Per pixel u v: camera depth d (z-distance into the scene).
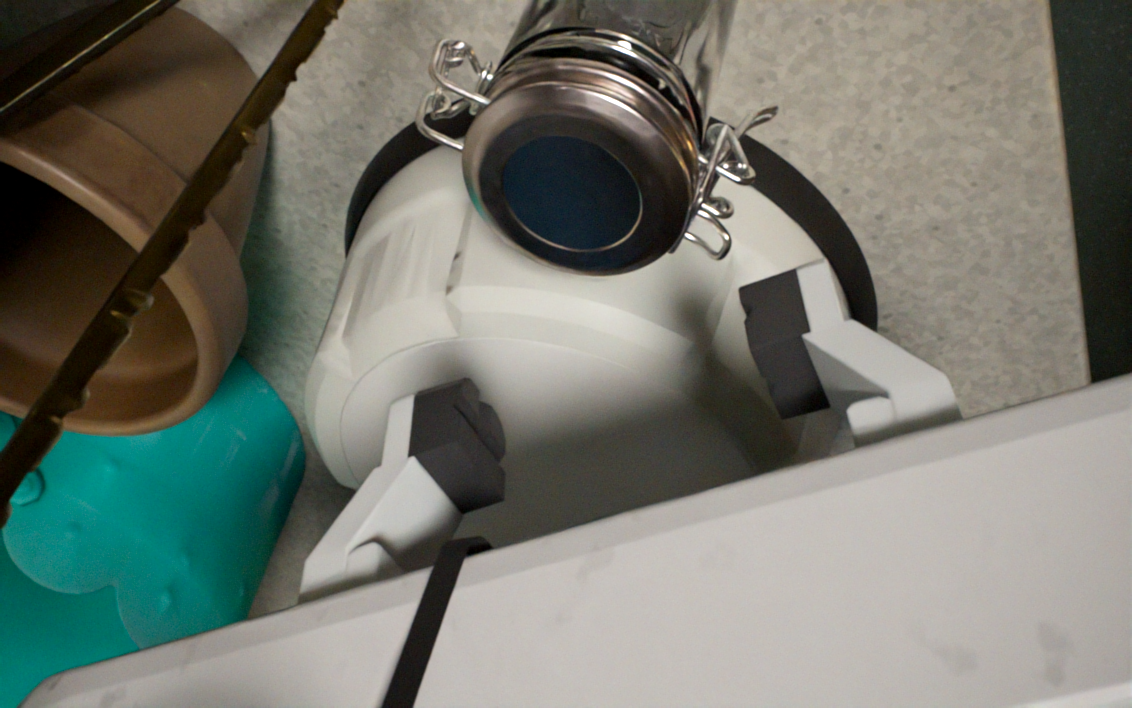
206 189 0.160
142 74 0.302
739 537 0.138
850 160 0.322
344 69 0.340
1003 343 0.361
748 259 0.312
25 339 0.346
